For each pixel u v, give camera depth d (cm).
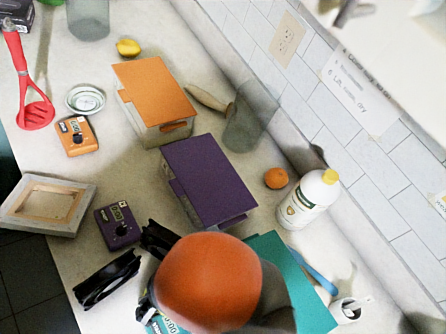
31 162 82.0
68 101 91.7
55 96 93.6
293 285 69.2
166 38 116.3
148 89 88.2
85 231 76.3
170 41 116.0
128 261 64.6
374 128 73.6
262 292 43.5
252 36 97.1
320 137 88.0
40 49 101.3
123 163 87.4
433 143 64.3
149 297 58.2
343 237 90.4
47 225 68.6
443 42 28.1
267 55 94.5
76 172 83.2
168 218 82.3
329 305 79.6
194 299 38.0
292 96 91.6
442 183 65.4
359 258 88.2
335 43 75.0
